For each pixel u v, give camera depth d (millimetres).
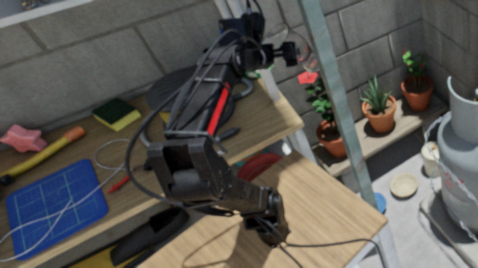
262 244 1000
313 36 1015
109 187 1064
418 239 1789
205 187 692
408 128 1963
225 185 722
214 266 961
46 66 1129
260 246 996
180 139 678
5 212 1013
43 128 1196
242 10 1089
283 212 979
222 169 717
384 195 1950
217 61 804
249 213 915
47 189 1057
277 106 1274
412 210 1891
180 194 691
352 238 1009
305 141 1288
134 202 1031
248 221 962
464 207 1604
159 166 666
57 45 1122
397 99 2131
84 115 1247
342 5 1637
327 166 1804
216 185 694
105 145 1165
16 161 1126
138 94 1315
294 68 1638
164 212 1235
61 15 1096
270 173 1151
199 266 961
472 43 1706
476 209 1593
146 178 1083
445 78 2037
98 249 1191
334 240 1006
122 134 1195
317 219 1047
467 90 1918
